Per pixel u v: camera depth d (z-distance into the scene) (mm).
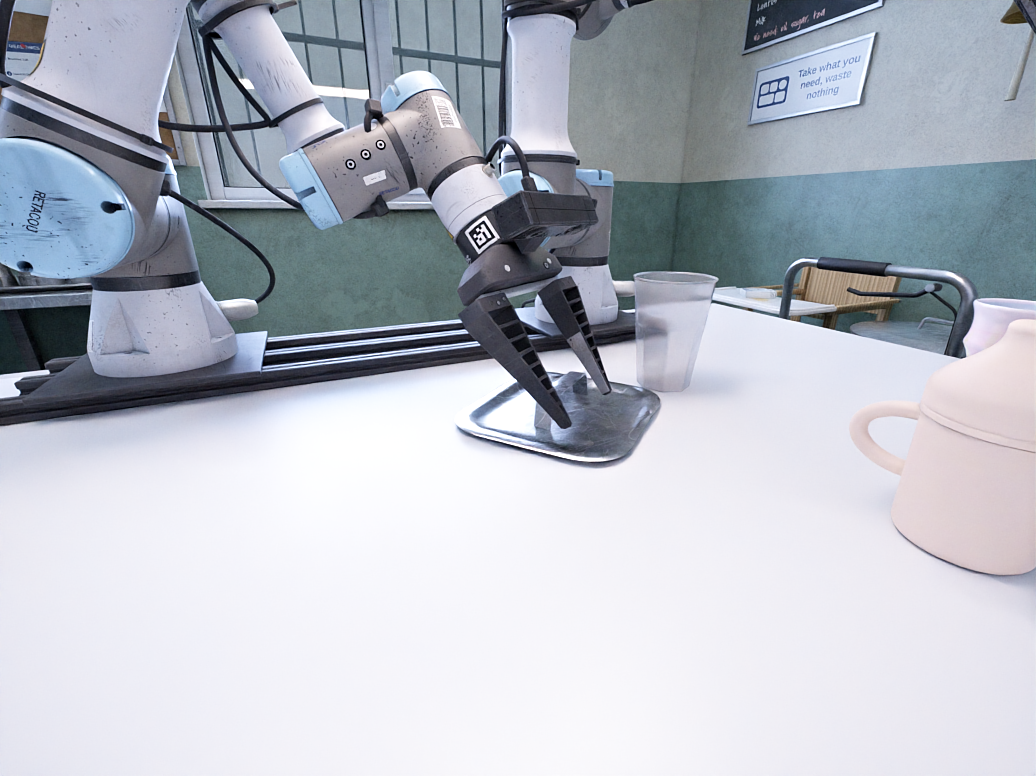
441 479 331
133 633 210
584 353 459
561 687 188
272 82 427
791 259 2117
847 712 179
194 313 475
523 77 498
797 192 2046
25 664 196
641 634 211
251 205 1843
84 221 317
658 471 343
